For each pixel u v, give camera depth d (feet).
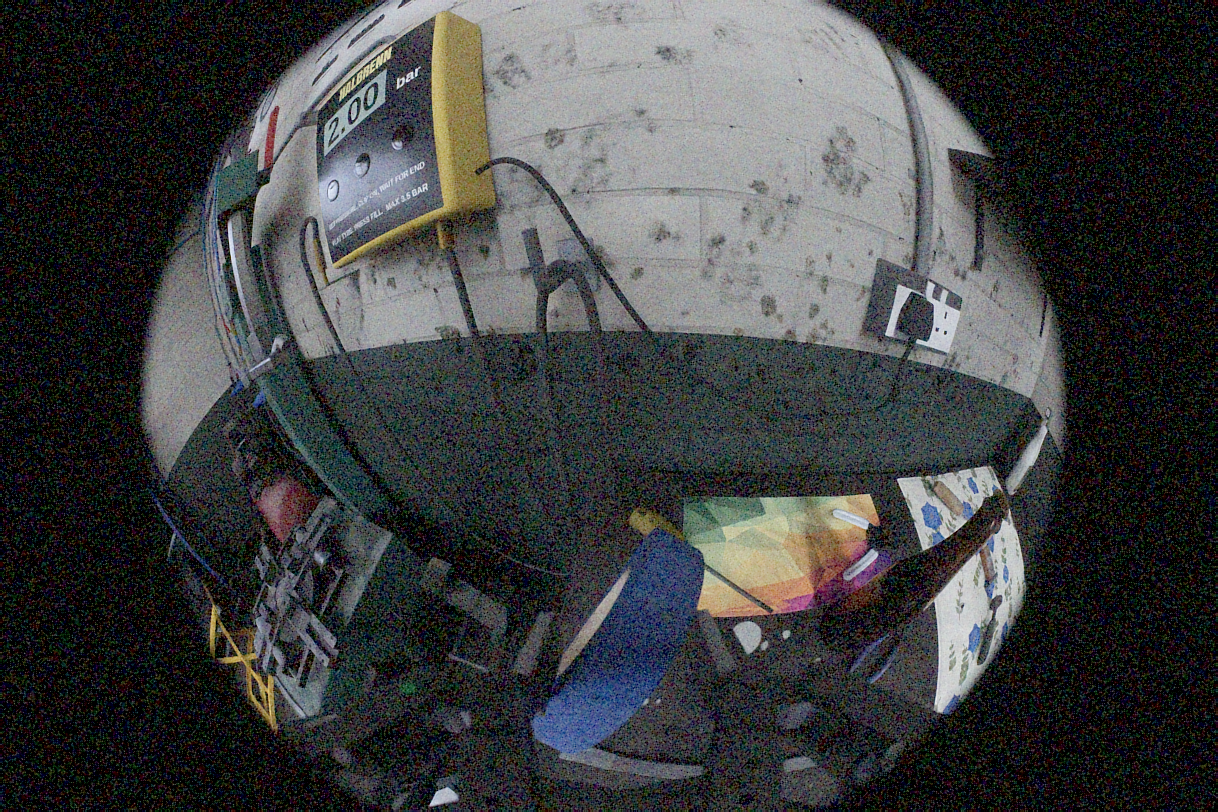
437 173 0.551
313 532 1.751
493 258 0.979
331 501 2.384
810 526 1.054
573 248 0.901
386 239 0.704
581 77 0.499
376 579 1.808
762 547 1.032
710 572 0.943
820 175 0.548
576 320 1.093
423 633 2.209
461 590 2.567
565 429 1.474
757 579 0.926
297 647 0.851
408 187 0.576
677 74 0.448
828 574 0.848
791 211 0.668
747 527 1.124
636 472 1.458
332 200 0.571
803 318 0.885
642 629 0.236
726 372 1.102
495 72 0.473
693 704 0.584
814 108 0.382
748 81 0.401
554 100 0.567
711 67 0.399
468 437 1.697
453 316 1.172
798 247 0.737
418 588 2.329
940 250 0.460
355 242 0.700
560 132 0.650
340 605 1.428
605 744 0.488
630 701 0.183
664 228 0.819
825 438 1.186
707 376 1.132
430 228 0.876
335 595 1.377
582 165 0.723
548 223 0.870
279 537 2.305
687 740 0.466
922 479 1.018
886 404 0.812
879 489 1.089
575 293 1.024
